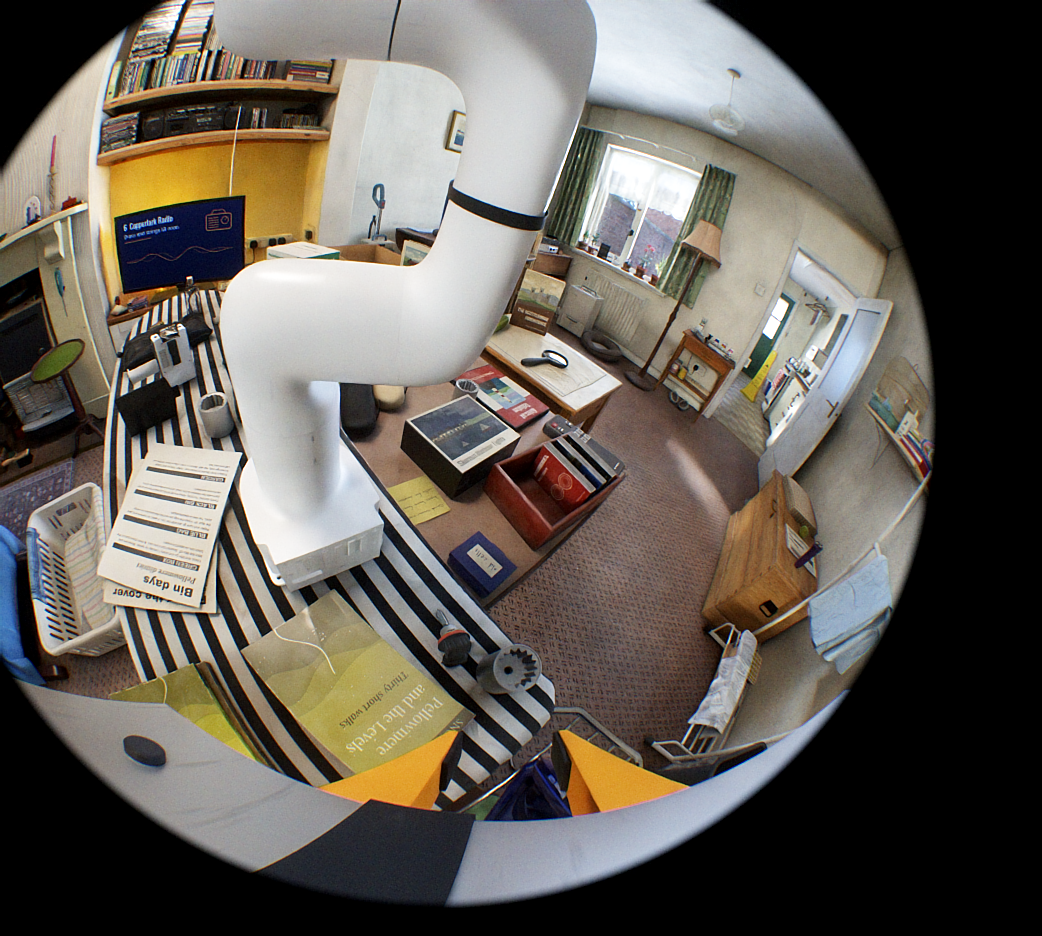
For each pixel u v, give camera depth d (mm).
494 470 471
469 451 477
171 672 156
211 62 578
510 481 449
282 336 162
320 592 287
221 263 1257
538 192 114
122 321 1060
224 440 402
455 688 235
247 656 196
